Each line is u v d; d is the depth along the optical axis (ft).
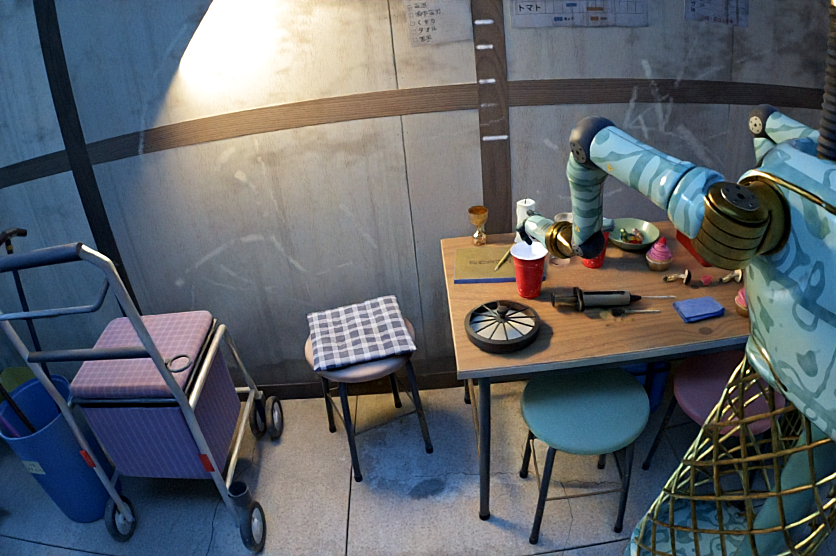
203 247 5.007
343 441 5.435
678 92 4.306
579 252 2.874
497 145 4.577
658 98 4.342
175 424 3.868
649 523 3.533
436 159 4.638
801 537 3.648
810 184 1.614
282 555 4.299
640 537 3.296
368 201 4.825
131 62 4.044
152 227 4.875
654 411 5.232
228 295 5.292
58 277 5.122
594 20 3.997
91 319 5.414
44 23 3.741
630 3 3.906
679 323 3.577
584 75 4.256
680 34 4.031
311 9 3.936
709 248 1.796
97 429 3.923
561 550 4.131
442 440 5.338
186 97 4.252
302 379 5.856
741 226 1.664
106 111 4.251
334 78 4.246
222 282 5.213
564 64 4.209
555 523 4.355
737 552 2.607
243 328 5.503
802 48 3.999
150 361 3.952
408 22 4.016
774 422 2.049
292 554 4.306
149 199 4.724
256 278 5.200
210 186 4.692
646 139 4.548
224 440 4.417
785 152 1.796
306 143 4.528
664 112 4.411
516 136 4.540
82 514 4.447
